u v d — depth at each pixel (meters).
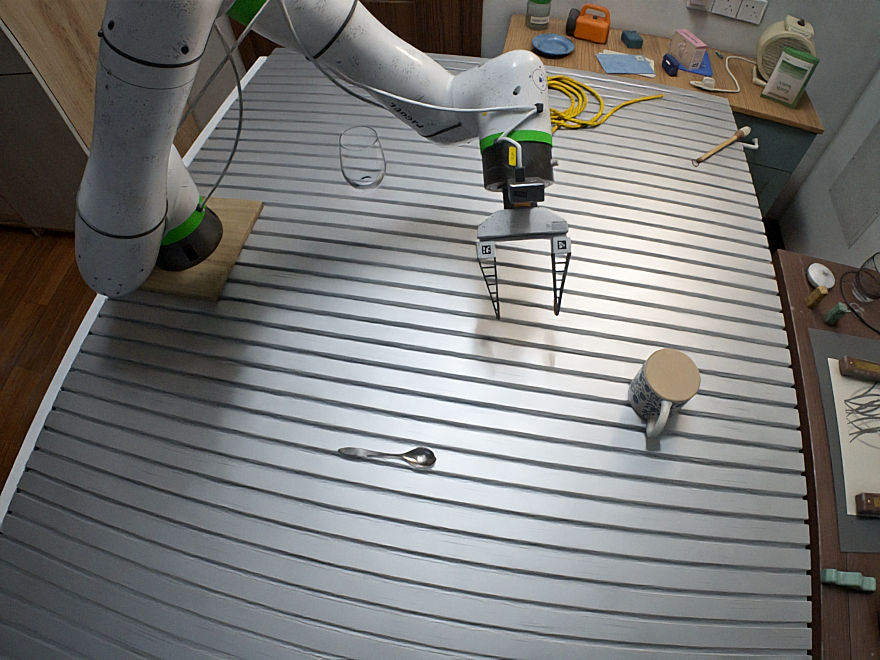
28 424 1.611
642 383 0.708
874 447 0.811
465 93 0.663
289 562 0.644
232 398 0.764
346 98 1.153
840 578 0.684
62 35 1.275
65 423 0.735
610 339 0.819
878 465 0.793
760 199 1.551
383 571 0.641
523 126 0.626
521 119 0.618
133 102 0.416
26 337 1.805
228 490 0.691
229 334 0.822
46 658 0.551
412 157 1.039
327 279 0.879
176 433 0.733
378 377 0.784
